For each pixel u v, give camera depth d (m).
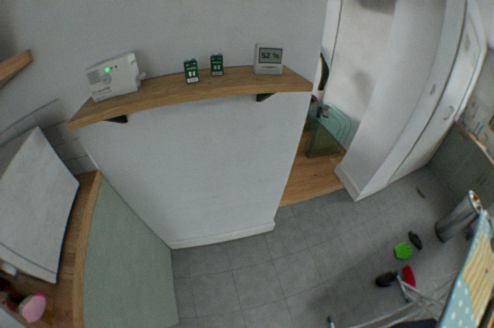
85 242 0.349
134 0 0.229
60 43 0.214
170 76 0.366
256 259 1.121
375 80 1.265
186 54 0.361
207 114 0.497
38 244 0.201
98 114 0.261
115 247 0.501
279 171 0.778
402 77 0.737
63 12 0.164
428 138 1.109
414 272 0.814
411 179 1.575
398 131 0.884
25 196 0.200
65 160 0.437
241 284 0.991
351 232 1.215
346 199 1.453
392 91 0.855
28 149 0.226
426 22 0.384
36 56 0.192
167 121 0.478
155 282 0.721
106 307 0.306
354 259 1.045
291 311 0.835
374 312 0.697
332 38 1.628
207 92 0.300
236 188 0.791
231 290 0.960
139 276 0.593
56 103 0.305
